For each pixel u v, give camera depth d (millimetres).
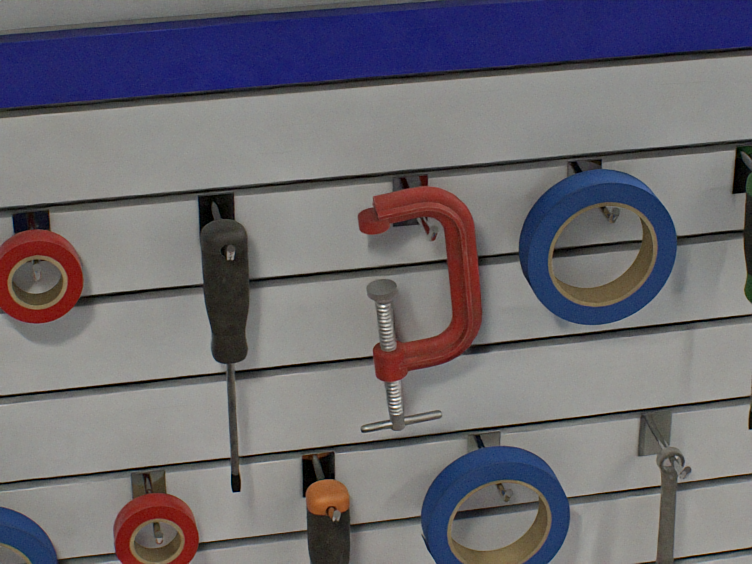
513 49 1478
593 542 1699
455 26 1460
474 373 1598
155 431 1558
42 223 1458
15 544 1513
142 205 1471
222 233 1438
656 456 1673
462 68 1476
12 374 1509
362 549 1650
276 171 1483
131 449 1561
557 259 1568
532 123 1511
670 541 1657
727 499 1710
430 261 1558
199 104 1446
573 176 1505
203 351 1536
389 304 1501
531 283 1506
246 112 1457
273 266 1517
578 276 1579
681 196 1567
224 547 1622
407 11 1447
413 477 1629
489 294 1569
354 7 1450
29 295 1442
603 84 1509
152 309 1511
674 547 1721
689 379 1646
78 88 1418
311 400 1576
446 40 1464
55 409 1530
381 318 1504
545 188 1538
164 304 1511
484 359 1594
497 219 1541
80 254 1478
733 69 1528
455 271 1499
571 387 1624
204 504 1598
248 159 1473
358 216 1469
